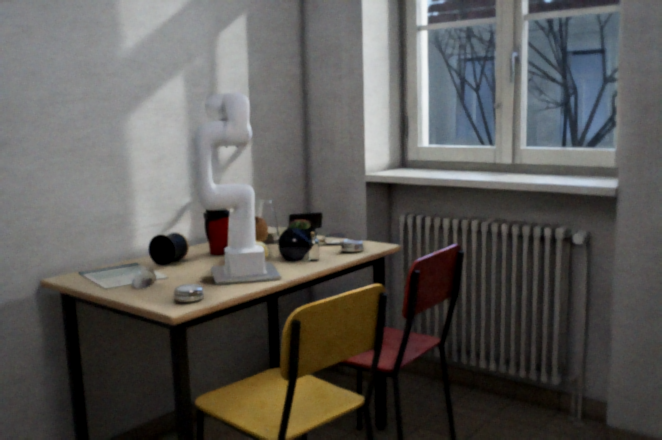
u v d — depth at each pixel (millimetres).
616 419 2486
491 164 3007
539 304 2724
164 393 2711
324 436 2672
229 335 2968
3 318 2167
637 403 2429
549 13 2733
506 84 2869
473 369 3077
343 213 3175
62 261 2316
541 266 2697
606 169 2692
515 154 2904
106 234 2444
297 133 3206
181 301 1891
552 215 2740
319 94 3165
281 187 3151
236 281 2101
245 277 2116
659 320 2340
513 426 2704
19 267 2197
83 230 2370
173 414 2744
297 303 3308
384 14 3076
